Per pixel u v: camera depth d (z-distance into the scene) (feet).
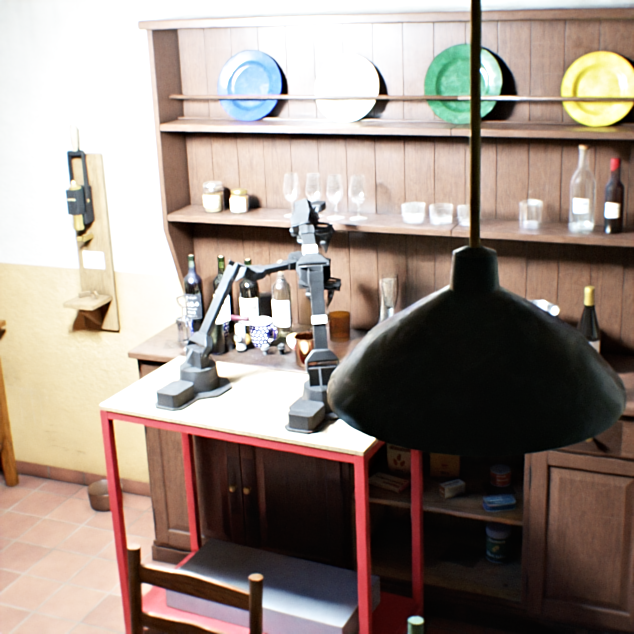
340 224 11.809
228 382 11.098
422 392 3.462
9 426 15.318
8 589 12.866
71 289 14.497
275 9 12.085
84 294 14.111
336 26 11.753
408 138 11.829
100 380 14.791
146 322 14.167
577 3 10.779
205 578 7.797
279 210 12.629
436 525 13.258
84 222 13.697
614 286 11.429
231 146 12.733
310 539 12.296
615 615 11.043
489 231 11.173
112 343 14.505
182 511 12.929
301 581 11.324
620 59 10.643
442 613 11.917
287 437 9.769
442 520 13.201
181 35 12.537
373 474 12.550
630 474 10.496
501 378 3.424
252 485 12.380
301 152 12.395
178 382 10.756
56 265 14.473
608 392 3.587
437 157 11.765
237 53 12.325
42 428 15.507
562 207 11.387
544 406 3.407
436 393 3.442
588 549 10.934
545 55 10.963
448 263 12.102
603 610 11.087
